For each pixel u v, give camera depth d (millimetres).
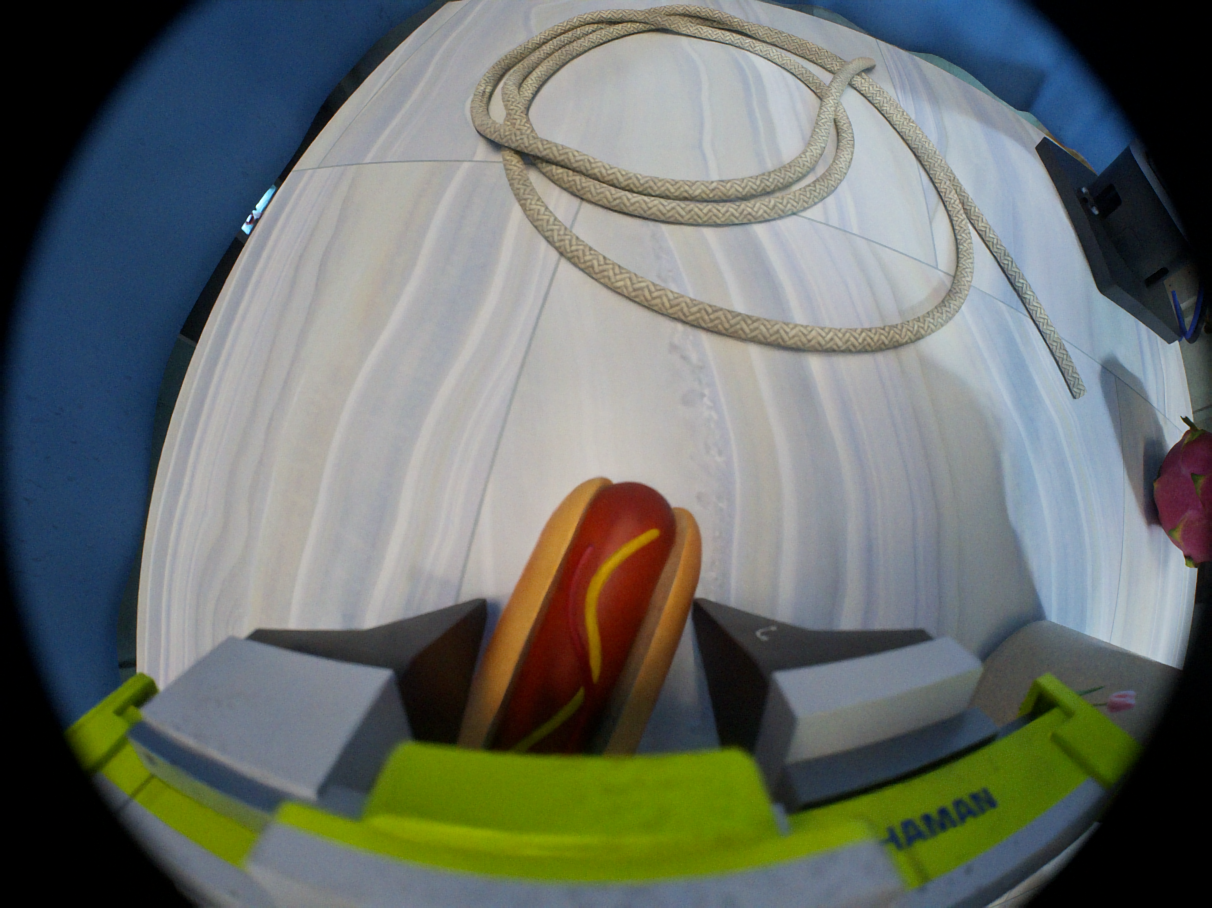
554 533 110
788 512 137
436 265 159
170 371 317
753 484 139
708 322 144
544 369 149
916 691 51
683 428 143
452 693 86
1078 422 139
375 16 194
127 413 133
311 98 182
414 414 147
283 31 131
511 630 105
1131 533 125
